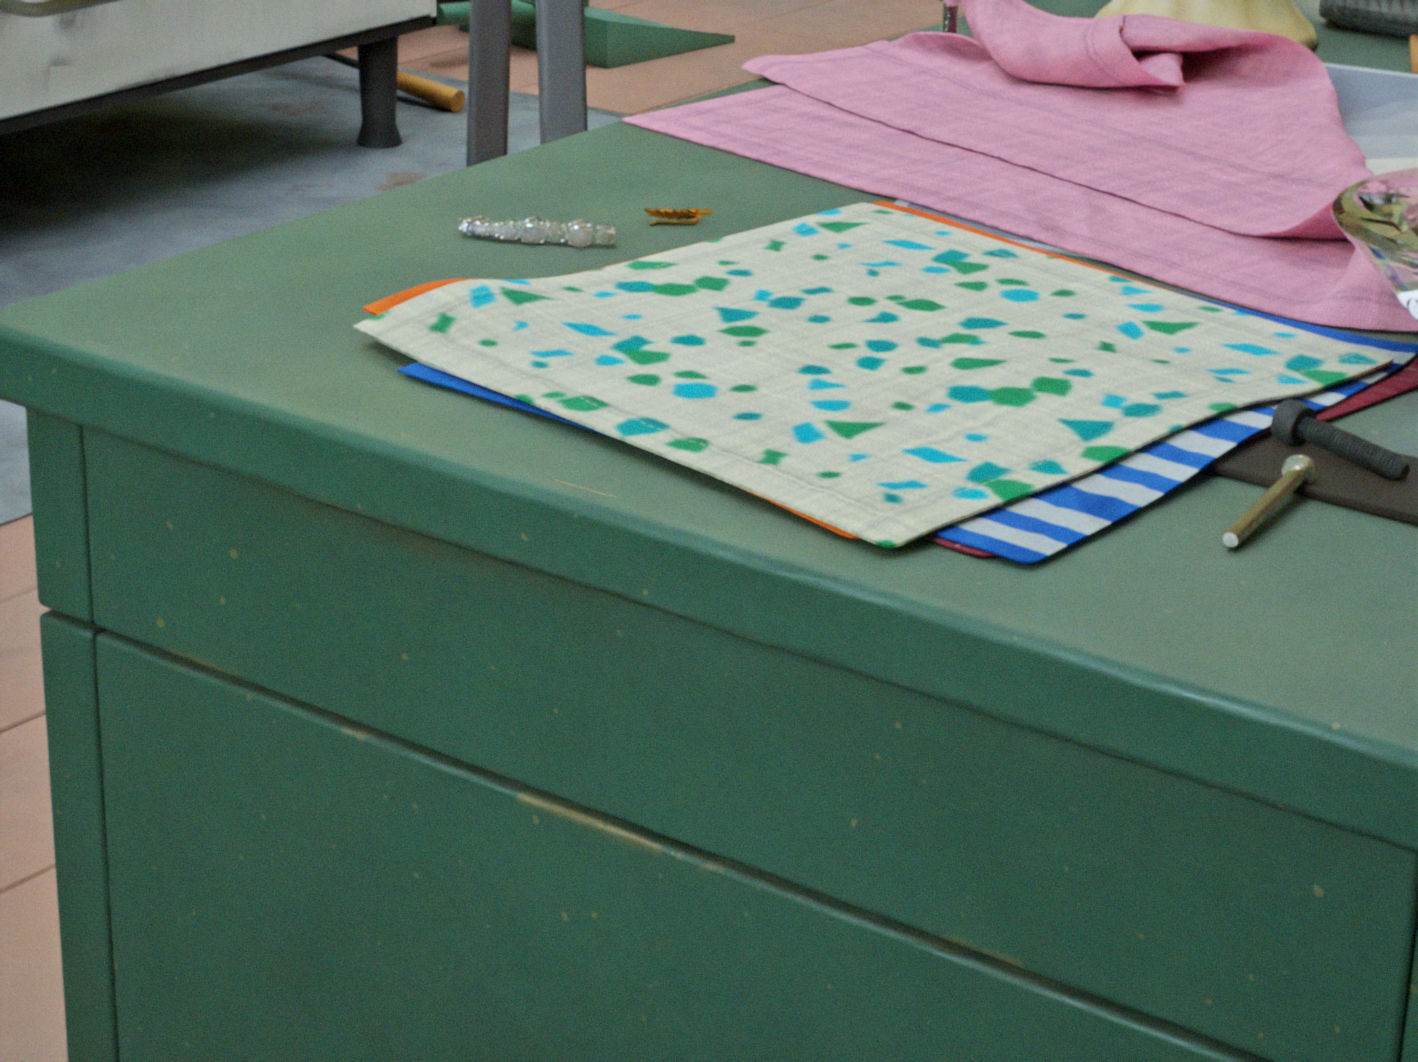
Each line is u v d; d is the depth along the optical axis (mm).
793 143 975
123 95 2558
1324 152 952
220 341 785
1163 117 1008
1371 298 815
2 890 1545
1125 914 641
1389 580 654
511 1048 769
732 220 897
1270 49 1058
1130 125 993
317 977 807
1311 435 716
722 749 696
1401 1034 610
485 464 707
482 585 727
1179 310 811
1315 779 591
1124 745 616
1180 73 1036
